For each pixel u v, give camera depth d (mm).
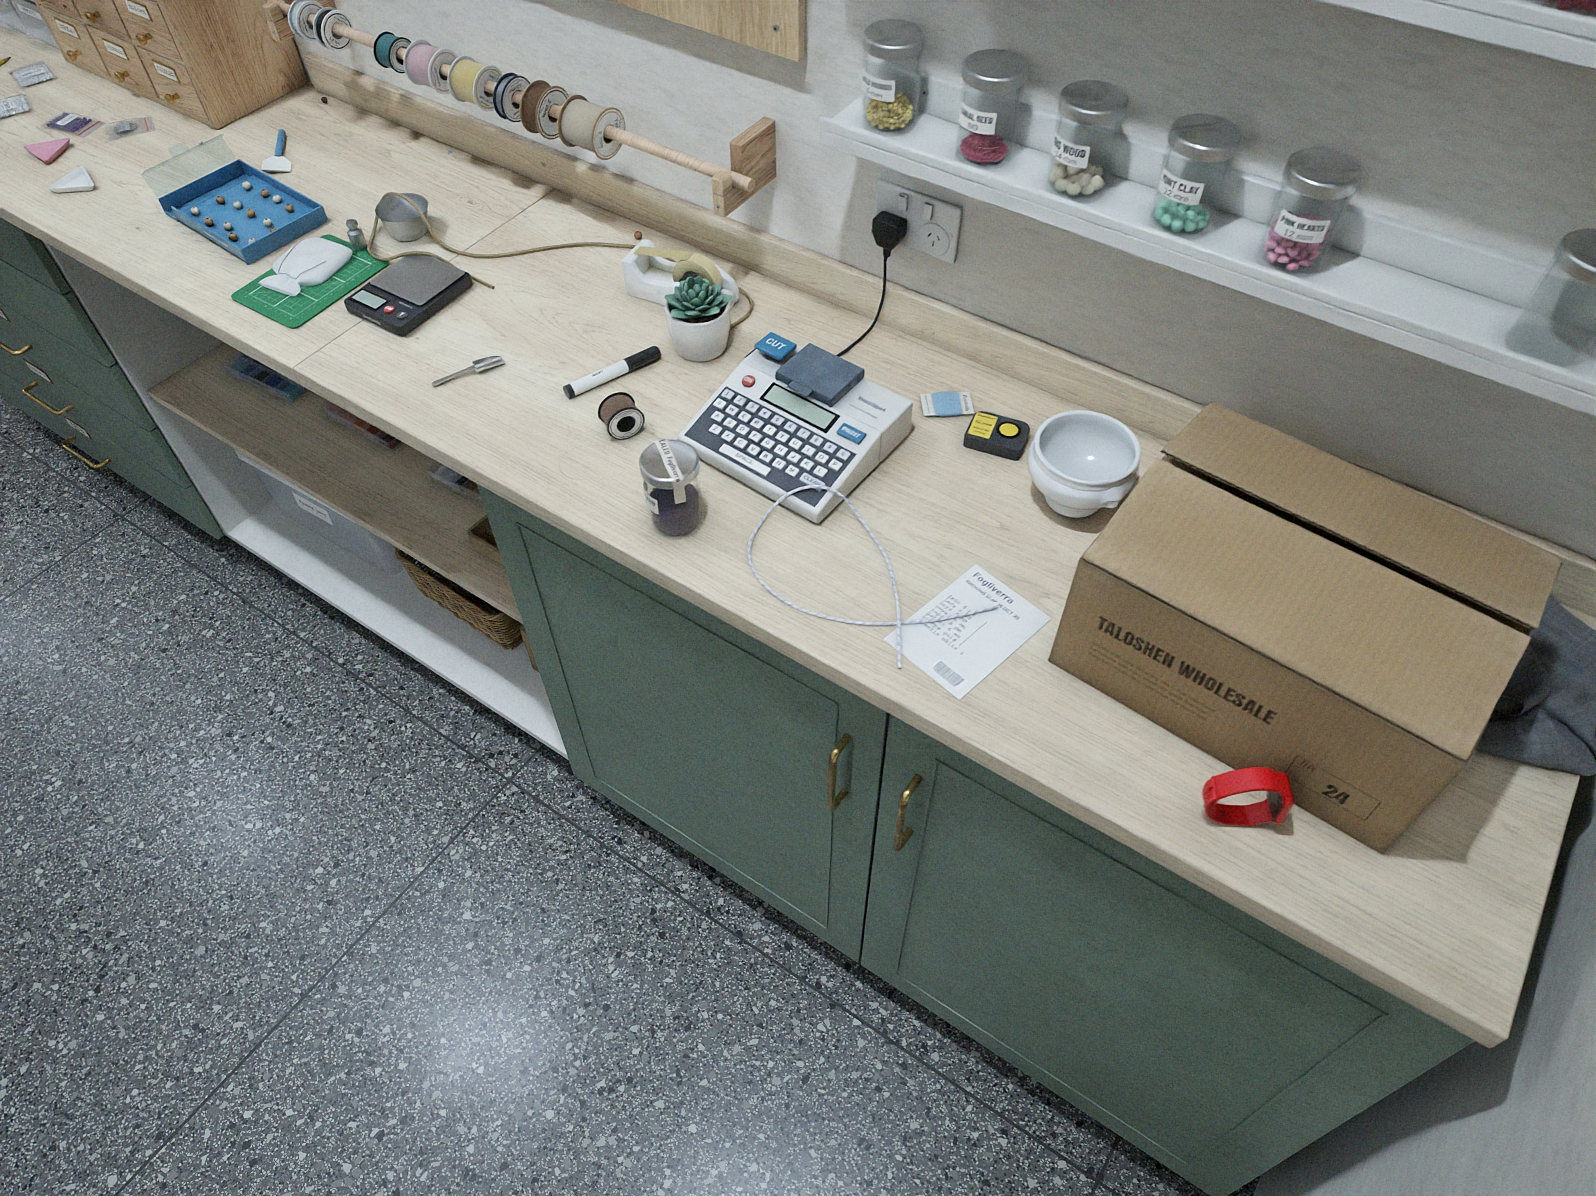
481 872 1948
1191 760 1054
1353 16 935
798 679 1226
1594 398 926
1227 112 1047
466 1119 1696
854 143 1190
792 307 1492
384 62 1564
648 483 1170
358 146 1756
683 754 1581
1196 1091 1340
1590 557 1132
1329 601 941
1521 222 965
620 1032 1776
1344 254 1053
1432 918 955
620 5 1386
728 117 1405
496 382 1401
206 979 1834
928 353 1430
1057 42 1096
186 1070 1744
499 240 1594
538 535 1365
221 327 1474
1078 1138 1674
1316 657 917
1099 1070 1471
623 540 1233
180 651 2252
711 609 1195
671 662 1393
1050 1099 1708
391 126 1794
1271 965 1056
